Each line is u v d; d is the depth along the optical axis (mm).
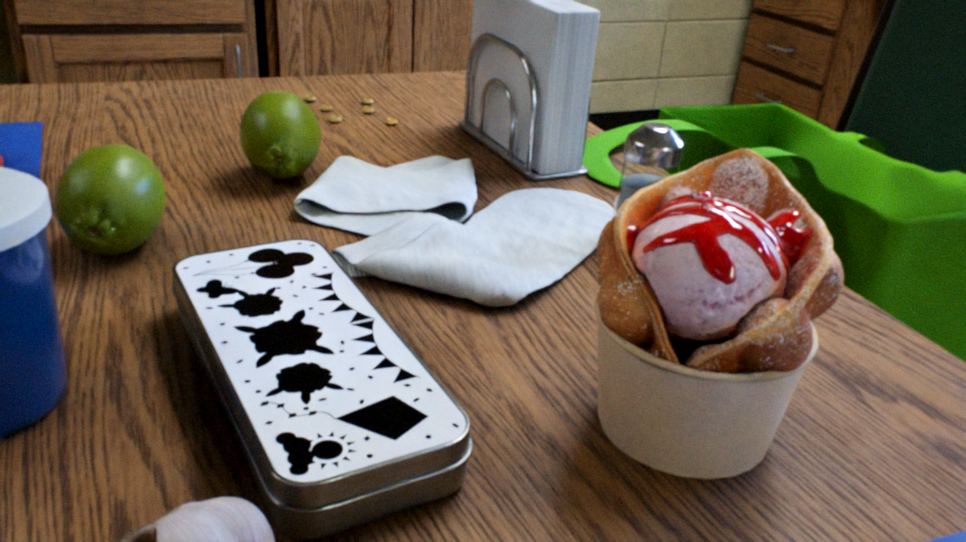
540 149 661
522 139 687
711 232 333
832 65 2784
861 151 870
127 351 425
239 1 2034
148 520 325
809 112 2872
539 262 534
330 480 308
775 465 376
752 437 356
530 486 354
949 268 696
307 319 407
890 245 654
